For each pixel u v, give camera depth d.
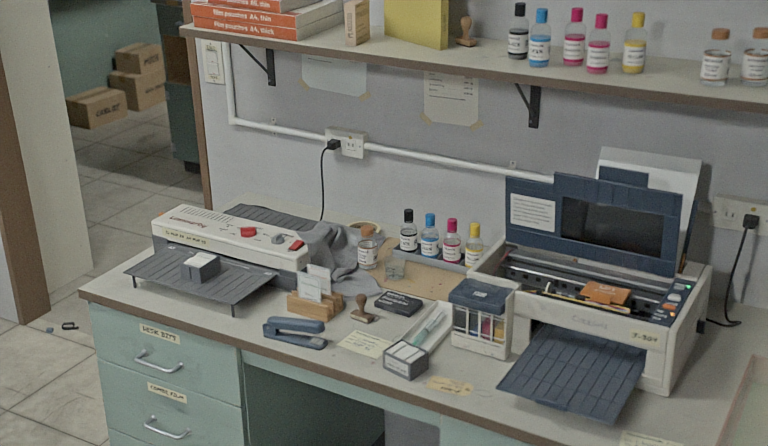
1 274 3.601
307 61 2.518
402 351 1.933
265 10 2.257
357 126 2.517
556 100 2.204
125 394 2.369
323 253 2.285
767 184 2.041
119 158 5.235
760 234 2.060
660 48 2.043
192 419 2.272
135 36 6.133
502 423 1.781
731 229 2.088
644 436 1.741
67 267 3.926
